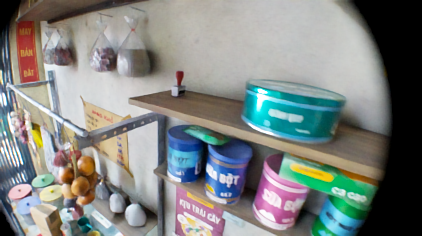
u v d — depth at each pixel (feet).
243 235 2.189
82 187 1.814
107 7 2.394
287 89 1.026
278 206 1.372
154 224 2.934
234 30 1.614
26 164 4.867
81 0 2.239
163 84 2.269
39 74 4.499
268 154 1.746
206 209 2.425
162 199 2.892
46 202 3.727
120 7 2.340
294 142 0.934
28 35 3.979
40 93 4.647
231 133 1.103
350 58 1.174
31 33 4.027
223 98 1.804
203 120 1.193
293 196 1.297
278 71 1.502
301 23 1.301
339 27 1.158
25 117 3.148
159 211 2.910
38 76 4.479
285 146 0.940
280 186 1.325
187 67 2.004
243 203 1.737
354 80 1.197
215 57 1.790
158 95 1.743
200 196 1.834
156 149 2.686
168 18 1.970
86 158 1.957
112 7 2.398
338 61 1.229
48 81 4.156
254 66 1.604
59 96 4.342
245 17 1.527
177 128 2.050
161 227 3.115
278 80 1.522
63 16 3.165
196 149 1.844
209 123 1.173
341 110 0.916
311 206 1.618
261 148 1.771
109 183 3.783
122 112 2.924
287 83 1.321
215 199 1.726
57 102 4.471
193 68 1.965
